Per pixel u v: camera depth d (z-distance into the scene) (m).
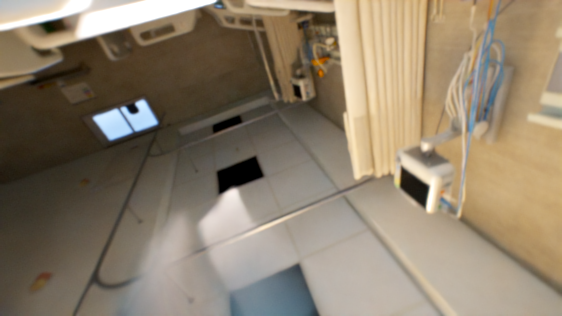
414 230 1.674
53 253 2.552
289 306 0.076
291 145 3.367
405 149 1.246
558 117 0.893
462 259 1.445
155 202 2.822
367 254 1.789
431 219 1.708
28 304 2.082
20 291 2.233
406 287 1.542
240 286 0.086
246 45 4.744
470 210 1.522
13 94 4.154
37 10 0.351
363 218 2.044
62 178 4.208
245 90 5.134
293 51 3.028
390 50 1.299
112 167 3.937
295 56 3.064
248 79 5.048
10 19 0.351
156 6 0.553
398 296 1.513
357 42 1.257
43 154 4.663
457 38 1.187
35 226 3.105
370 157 1.790
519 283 1.289
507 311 1.211
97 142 4.811
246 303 0.081
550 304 1.201
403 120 1.551
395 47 1.303
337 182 2.383
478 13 1.064
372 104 1.445
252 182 2.893
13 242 2.934
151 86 4.620
